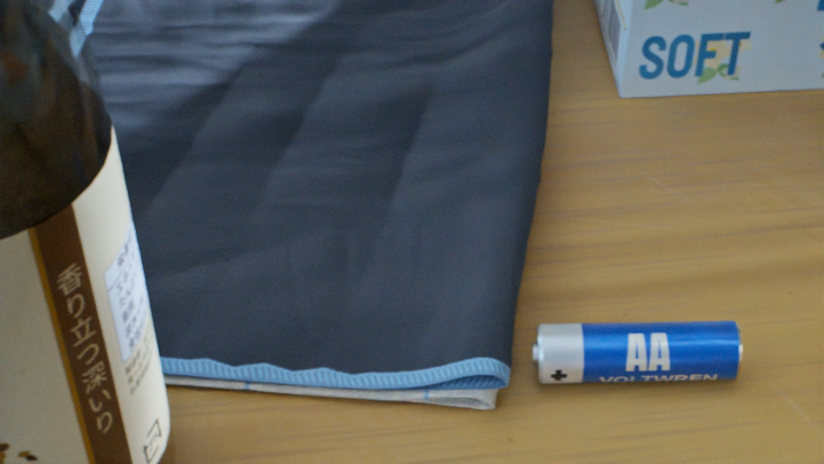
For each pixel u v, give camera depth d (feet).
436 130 1.458
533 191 1.405
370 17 1.571
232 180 1.399
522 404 1.279
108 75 1.489
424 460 1.235
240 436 1.242
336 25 1.560
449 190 1.403
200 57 1.515
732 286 1.383
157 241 1.343
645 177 1.474
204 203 1.377
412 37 1.552
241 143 1.433
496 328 1.264
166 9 1.563
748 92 1.568
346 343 1.282
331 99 1.482
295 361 1.274
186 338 1.281
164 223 1.358
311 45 1.536
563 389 1.292
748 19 1.503
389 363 1.272
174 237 1.347
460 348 1.259
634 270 1.390
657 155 1.496
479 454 1.242
